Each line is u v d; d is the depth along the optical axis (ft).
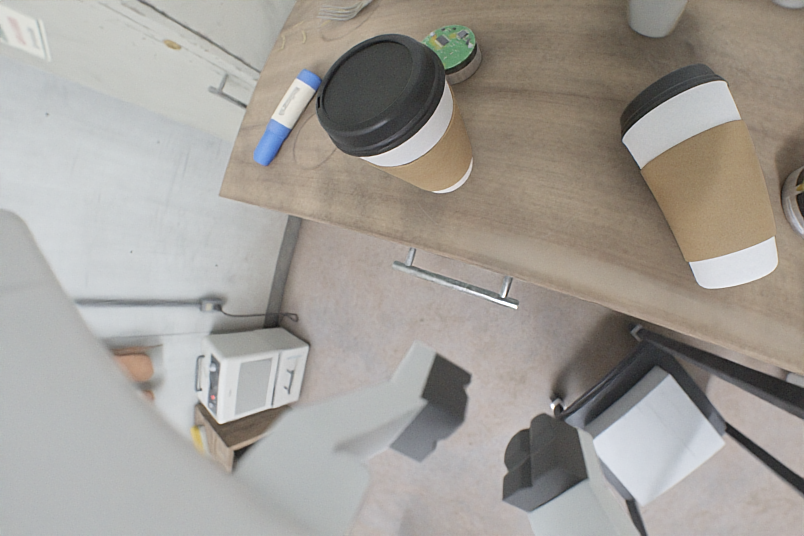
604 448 1.860
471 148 0.587
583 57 0.514
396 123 0.353
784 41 0.266
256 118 1.114
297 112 0.908
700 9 0.357
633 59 0.457
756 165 0.240
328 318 4.651
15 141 1.351
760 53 0.300
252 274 4.500
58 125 1.644
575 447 0.164
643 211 0.463
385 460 4.004
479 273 3.538
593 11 0.492
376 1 0.836
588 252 0.517
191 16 0.908
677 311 0.422
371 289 4.280
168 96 1.715
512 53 0.599
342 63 0.395
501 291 1.031
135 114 2.286
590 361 2.834
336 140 0.409
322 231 4.826
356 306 4.393
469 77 0.655
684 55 0.395
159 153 2.696
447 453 3.557
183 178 3.070
